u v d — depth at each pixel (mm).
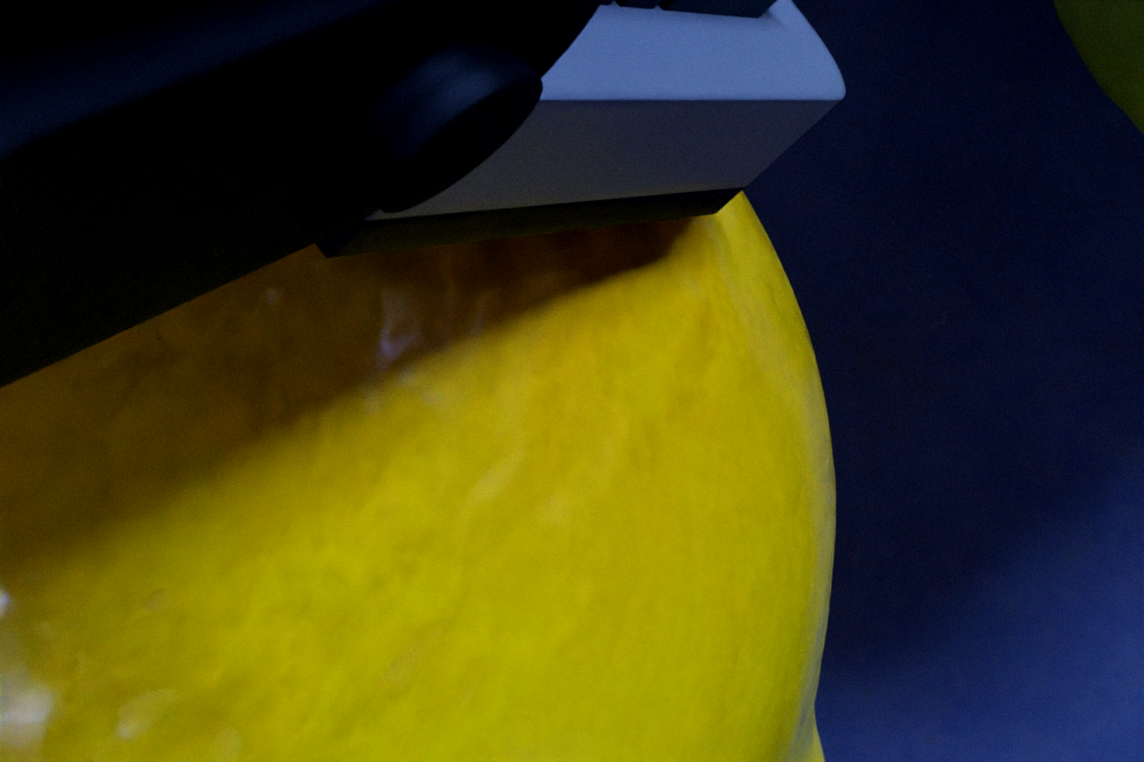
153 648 98
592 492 106
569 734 107
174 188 62
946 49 302
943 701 326
